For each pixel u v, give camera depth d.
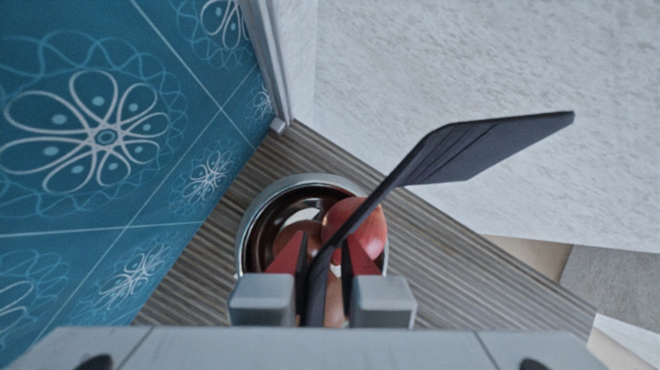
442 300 0.308
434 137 0.098
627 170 0.407
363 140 0.937
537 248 1.243
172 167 0.173
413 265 0.311
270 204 0.243
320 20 0.516
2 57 0.071
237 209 0.293
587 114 0.365
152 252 0.216
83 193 0.120
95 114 0.104
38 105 0.085
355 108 0.756
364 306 0.056
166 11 0.106
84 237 0.137
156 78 0.121
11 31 0.070
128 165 0.136
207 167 0.219
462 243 0.324
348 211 0.199
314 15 0.498
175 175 0.181
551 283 0.332
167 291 0.270
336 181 0.259
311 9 0.472
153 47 0.110
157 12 0.103
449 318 0.306
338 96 0.753
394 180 0.088
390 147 0.852
